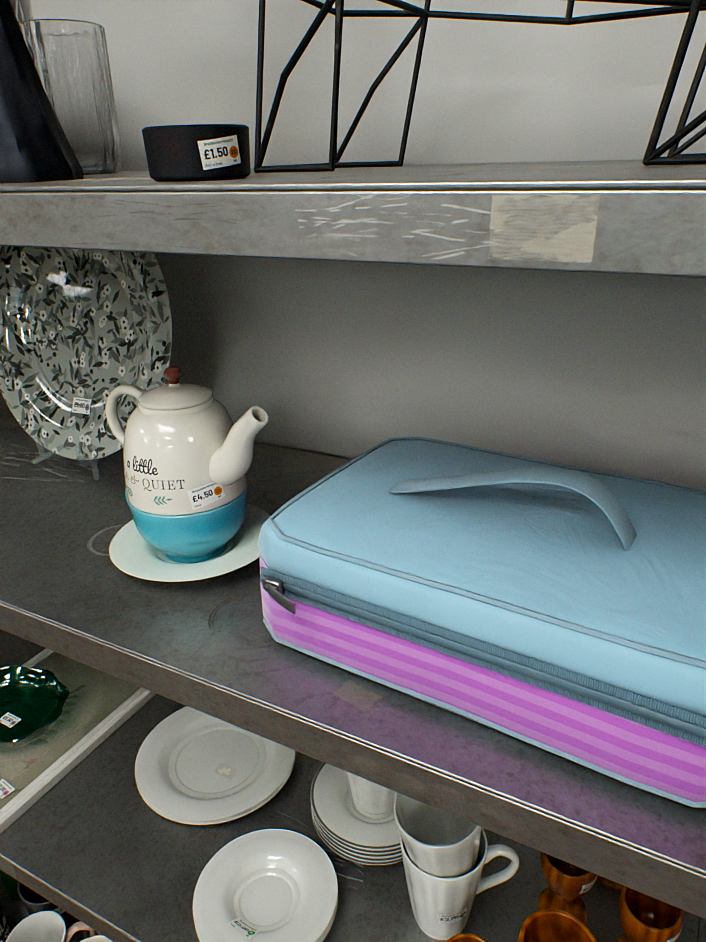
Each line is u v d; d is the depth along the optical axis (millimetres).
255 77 660
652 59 510
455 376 678
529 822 357
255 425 487
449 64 576
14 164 416
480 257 261
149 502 519
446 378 683
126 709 898
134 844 737
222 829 751
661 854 326
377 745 391
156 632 489
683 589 368
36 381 771
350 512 458
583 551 405
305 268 712
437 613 381
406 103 604
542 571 387
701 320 559
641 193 229
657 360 586
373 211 274
